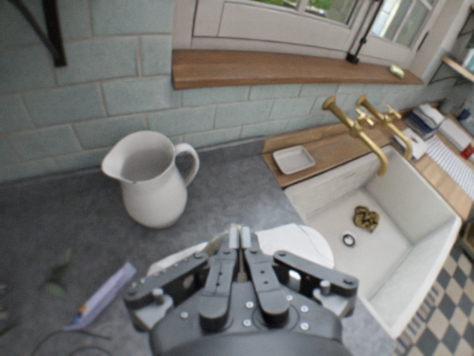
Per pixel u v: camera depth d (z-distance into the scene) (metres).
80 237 0.244
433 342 0.856
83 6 0.166
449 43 1.002
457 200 0.775
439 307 1.094
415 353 0.791
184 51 0.391
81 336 0.128
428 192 0.810
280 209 0.500
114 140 0.322
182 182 0.353
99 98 0.259
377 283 0.686
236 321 0.062
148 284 0.070
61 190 0.264
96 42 0.208
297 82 0.487
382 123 0.726
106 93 0.264
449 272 1.381
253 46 0.504
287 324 0.064
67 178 0.264
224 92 0.424
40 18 0.129
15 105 0.149
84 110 0.249
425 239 0.816
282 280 0.114
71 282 0.178
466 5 0.818
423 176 0.842
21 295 0.108
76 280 0.187
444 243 0.588
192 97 0.384
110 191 0.348
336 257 0.740
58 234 0.218
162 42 0.280
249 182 0.530
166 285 0.075
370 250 0.806
